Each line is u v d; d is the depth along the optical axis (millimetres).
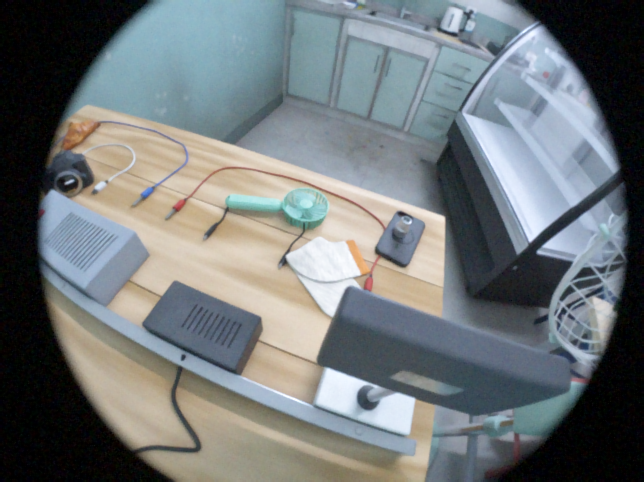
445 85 1863
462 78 1788
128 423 285
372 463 312
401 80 1939
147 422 293
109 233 387
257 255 490
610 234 184
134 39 832
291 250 510
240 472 282
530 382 141
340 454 314
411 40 1720
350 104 2203
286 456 303
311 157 1915
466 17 1877
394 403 323
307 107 2368
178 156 635
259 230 529
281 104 2387
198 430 303
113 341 347
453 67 1756
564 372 144
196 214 527
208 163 635
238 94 1693
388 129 2288
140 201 523
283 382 362
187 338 326
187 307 352
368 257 531
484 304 1339
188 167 614
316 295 455
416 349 148
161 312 340
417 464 316
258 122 2099
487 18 1823
